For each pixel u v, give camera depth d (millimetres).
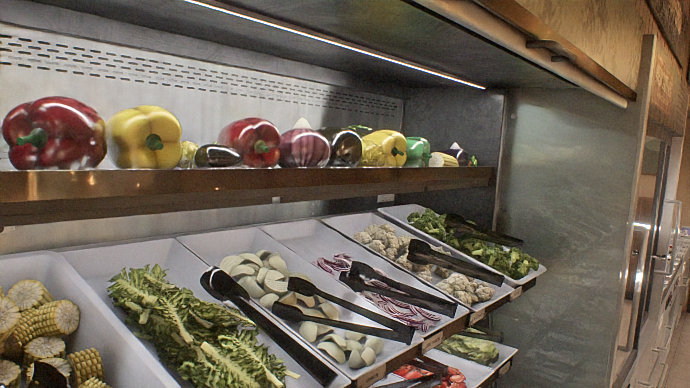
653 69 1427
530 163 1609
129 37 943
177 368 679
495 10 550
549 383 1599
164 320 721
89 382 568
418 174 1206
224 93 1213
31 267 729
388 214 1512
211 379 670
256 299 936
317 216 1473
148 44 974
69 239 921
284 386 690
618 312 1466
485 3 526
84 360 590
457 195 1664
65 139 585
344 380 730
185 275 926
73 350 661
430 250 1309
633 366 2048
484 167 1517
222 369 686
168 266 949
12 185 527
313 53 1168
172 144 722
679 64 3316
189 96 1087
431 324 1022
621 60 1140
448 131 1674
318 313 916
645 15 2096
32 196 544
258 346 760
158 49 992
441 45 970
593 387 1516
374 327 868
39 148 592
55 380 551
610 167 1464
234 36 1019
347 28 877
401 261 1219
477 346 1470
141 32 960
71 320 657
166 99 1044
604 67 1010
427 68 1240
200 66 1099
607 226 1475
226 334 734
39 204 562
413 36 906
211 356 655
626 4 1118
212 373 681
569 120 1529
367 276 1130
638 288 1495
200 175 716
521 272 1350
